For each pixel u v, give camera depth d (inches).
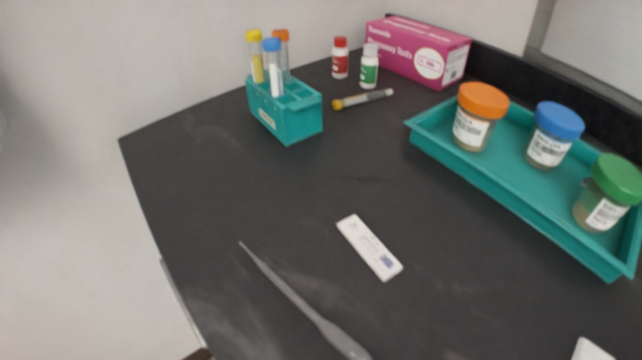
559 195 11.87
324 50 23.30
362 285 9.28
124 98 14.96
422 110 17.18
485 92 13.02
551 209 11.26
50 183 13.87
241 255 10.07
